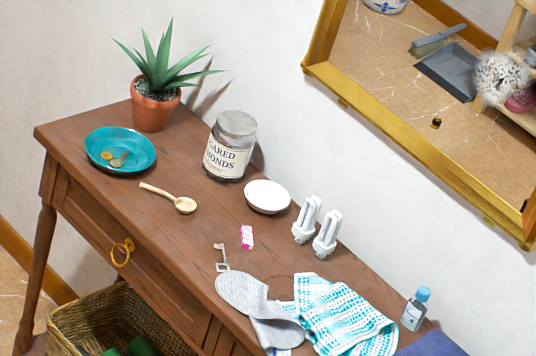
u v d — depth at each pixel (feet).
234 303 7.545
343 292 7.706
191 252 7.810
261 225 8.168
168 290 7.976
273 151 8.552
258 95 8.506
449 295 7.797
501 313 7.547
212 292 7.588
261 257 7.934
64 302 10.822
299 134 8.333
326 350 7.394
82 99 9.920
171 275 7.877
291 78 8.244
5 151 10.914
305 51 8.089
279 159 8.533
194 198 8.208
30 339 9.439
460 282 7.706
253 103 8.562
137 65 8.465
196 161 8.505
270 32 8.263
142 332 9.755
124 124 8.618
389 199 7.929
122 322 9.885
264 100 8.478
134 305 9.774
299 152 8.379
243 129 8.200
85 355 9.369
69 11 9.727
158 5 8.974
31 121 10.506
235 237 8.017
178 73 8.502
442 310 7.872
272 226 8.187
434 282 7.855
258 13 8.293
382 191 7.952
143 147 8.387
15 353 9.502
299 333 7.449
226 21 8.528
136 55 9.301
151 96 8.481
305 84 8.169
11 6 10.255
